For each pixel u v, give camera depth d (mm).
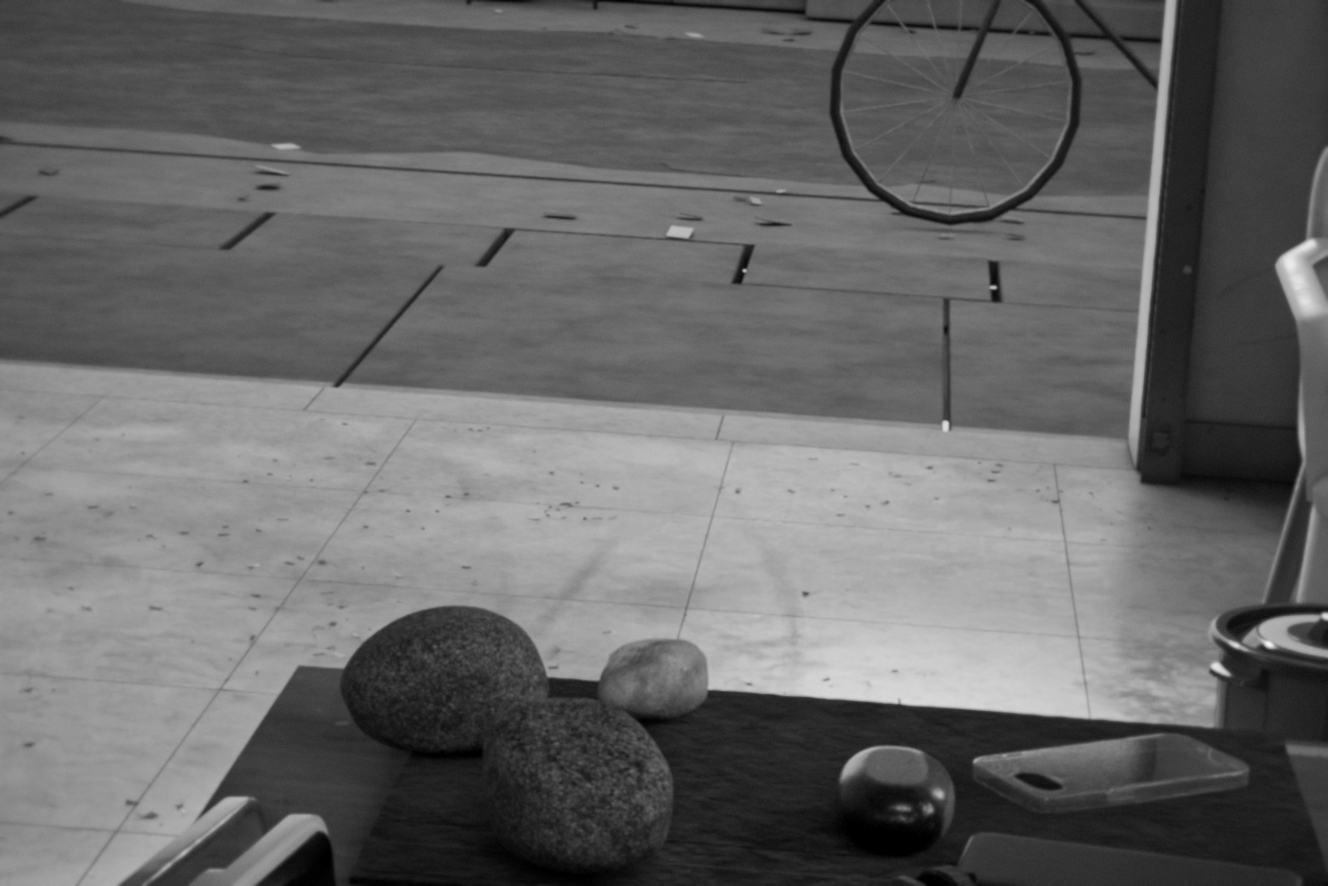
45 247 8070
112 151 9728
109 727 4504
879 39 14045
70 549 5379
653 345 7295
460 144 10225
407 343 7168
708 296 7912
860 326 7645
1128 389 7121
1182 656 5127
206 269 7901
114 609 5057
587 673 4868
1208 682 4998
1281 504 6147
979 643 5135
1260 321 6281
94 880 3943
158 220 8566
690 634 5096
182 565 5322
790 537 5710
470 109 11046
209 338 7109
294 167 9618
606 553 5539
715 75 12383
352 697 1867
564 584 5336
